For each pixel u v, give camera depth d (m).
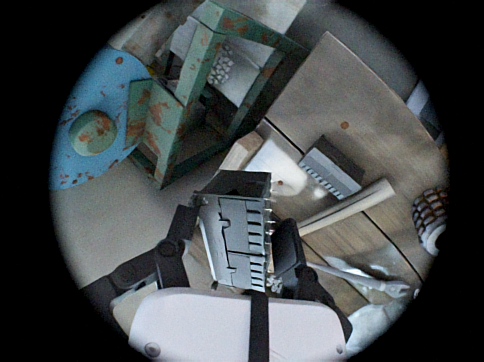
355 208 0.288
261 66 0.623
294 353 0.061
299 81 0.267
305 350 0.064
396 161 0.255
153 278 0.085
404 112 0.219
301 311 0.077
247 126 1.190
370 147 0.265
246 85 0.686
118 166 0.679
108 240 0.526
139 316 0.054
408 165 0.248
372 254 0.358
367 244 0.352
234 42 0.618
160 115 0.411
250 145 0.308
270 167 0.372
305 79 0.261
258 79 0.659
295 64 0.878
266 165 0.374
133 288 0.076
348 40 0.714
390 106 0.224
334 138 0.285
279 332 0.066
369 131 0.255
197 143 0.993
